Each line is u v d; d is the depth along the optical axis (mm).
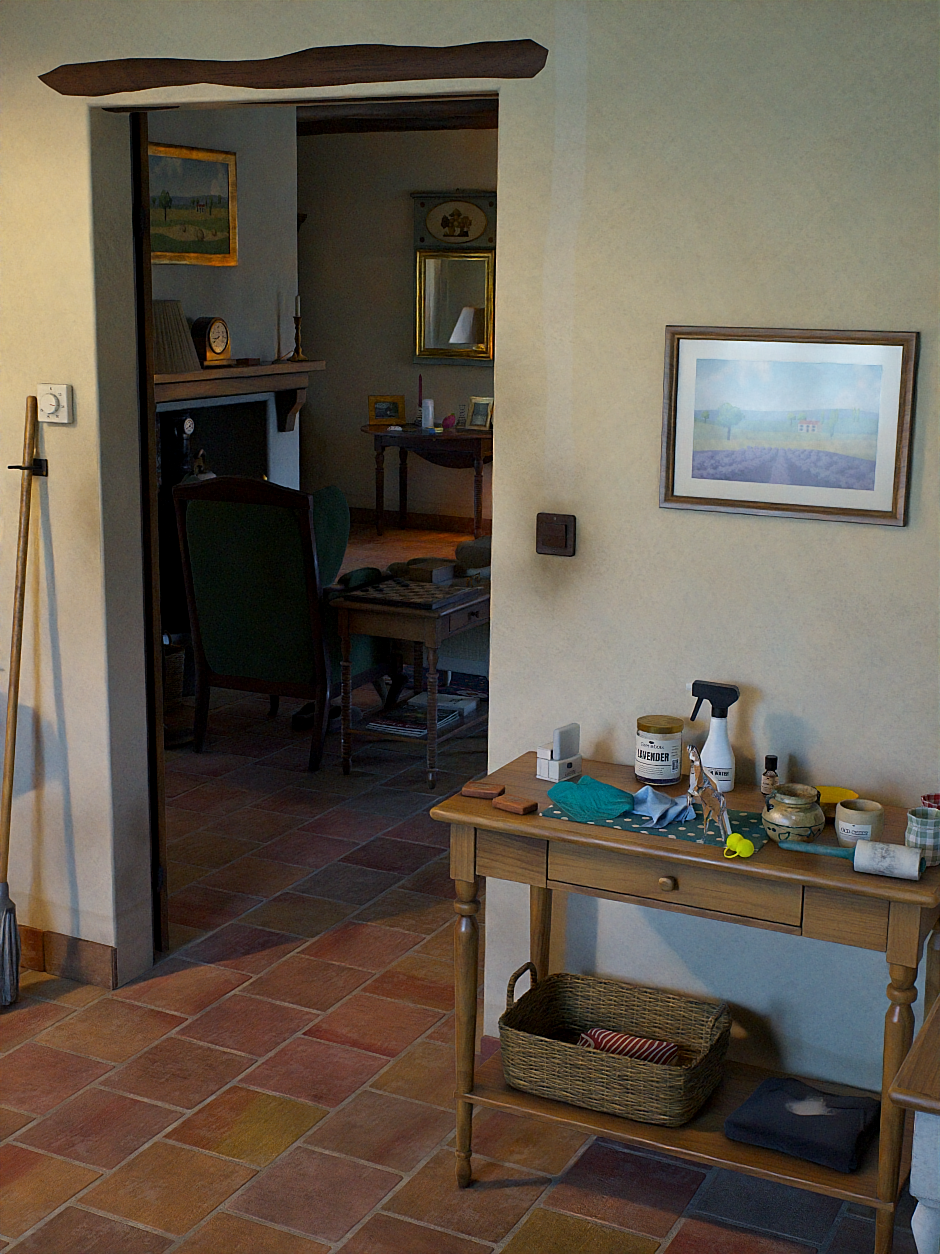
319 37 3270
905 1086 1976
